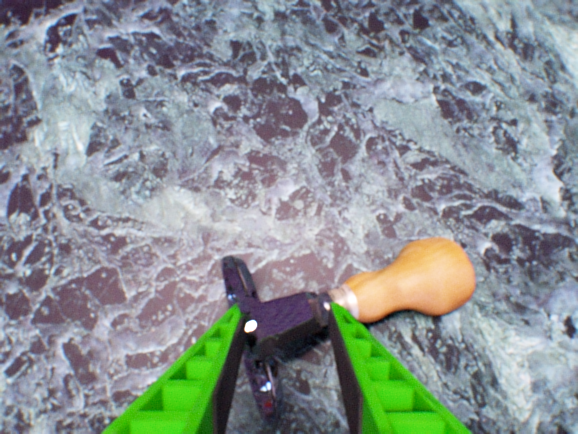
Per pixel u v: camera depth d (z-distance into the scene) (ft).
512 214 0.818
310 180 0.832
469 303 0.770
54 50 0.906
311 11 0.942
